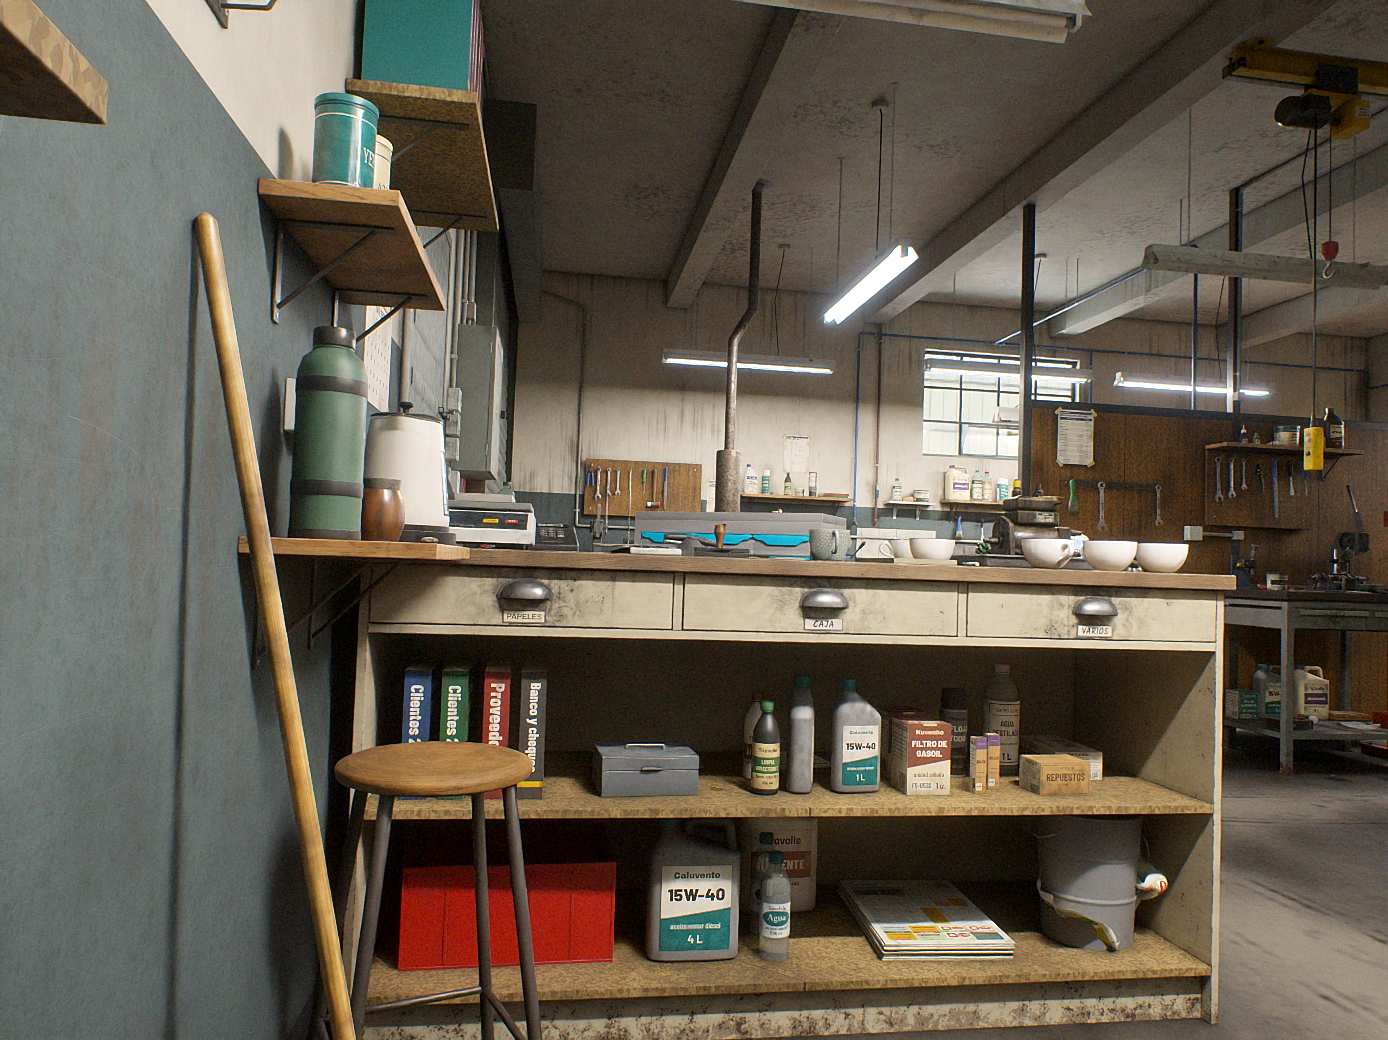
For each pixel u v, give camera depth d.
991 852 2.532
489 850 2.184
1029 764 2.109
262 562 1.032
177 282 1.003
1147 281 6.814
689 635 1.864
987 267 7.061
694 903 1.952
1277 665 5.242
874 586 1.925
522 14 3.978
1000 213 5.491
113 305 0.863
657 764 1.941
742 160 4.824
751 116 4.354
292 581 1.495
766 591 1.889
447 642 2.330
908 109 4.684
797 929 2.147
